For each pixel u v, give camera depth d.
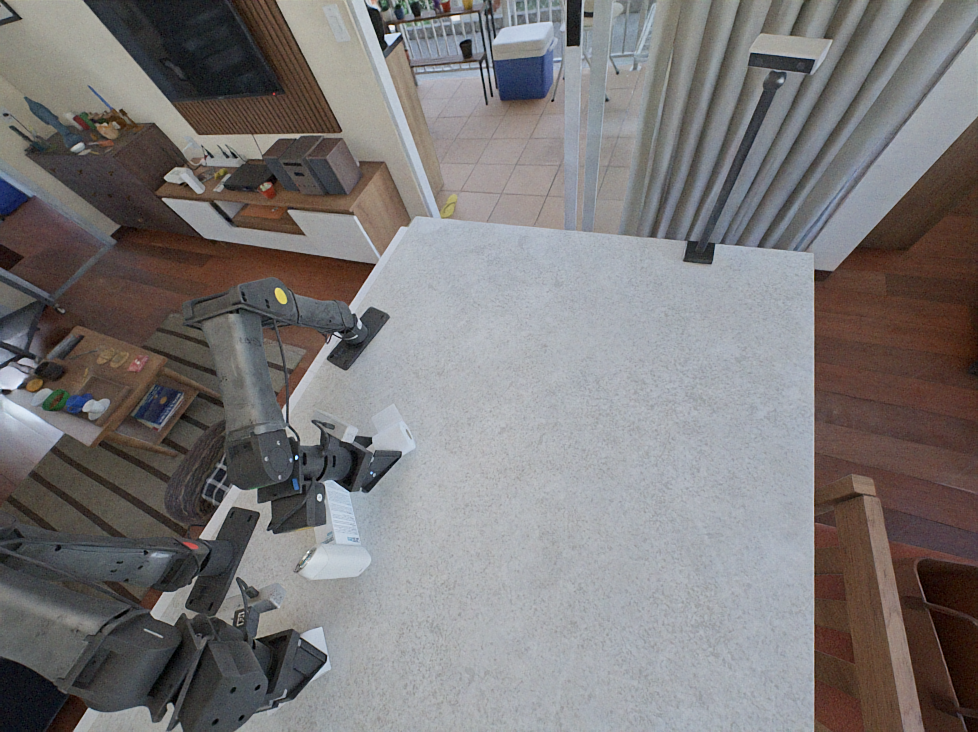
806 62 0.477
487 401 0.754
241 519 0.735
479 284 0.922
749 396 0.644
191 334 2.506
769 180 1.355
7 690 1.257
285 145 1.921
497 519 0.637
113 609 0.379
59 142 2.735
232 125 2.184
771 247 1.575
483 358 0.809
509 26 2.975
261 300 0.500
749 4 0.995
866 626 0.509
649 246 0.860
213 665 0.378
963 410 1.312
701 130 1.303
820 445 1.358
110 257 3.330
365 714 0.543
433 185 2.595
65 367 1.942
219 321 0.463
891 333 1.497
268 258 2.760
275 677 0.458
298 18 1.523
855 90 1.068
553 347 0.783
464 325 0.867
